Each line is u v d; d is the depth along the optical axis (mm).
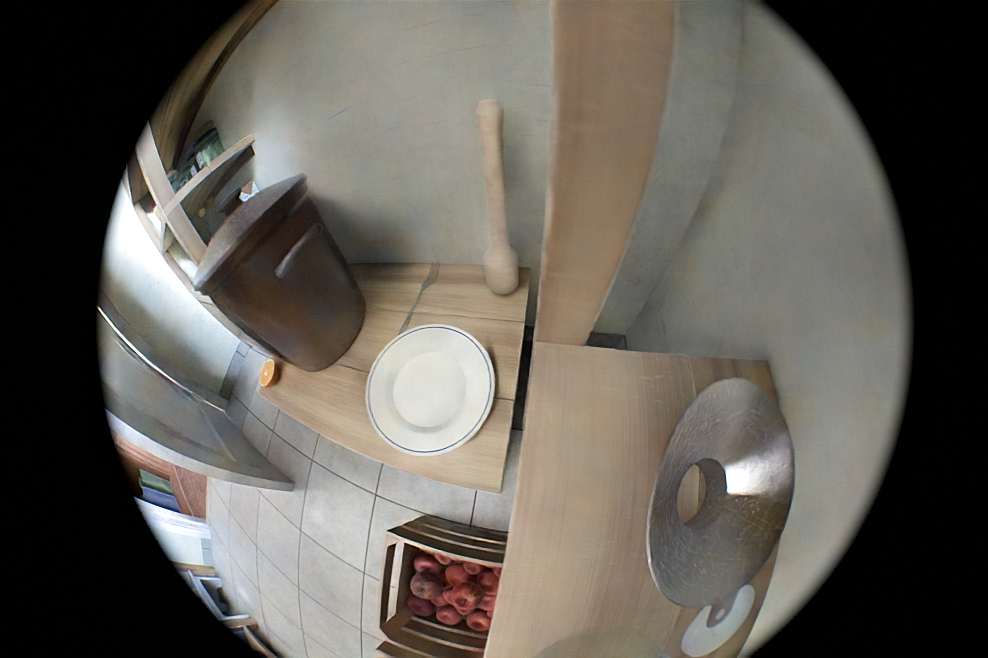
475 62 194
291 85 153
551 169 84
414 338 411
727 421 98
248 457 398
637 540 99
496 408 356
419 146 316
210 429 325
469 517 489
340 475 531
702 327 311
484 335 432
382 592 216
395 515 480
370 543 415
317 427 330
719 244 260
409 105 251
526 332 748
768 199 137
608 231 103
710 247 285
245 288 186
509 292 477
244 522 298
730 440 96
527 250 489
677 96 169
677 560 57
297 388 373
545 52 172
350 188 386
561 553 102
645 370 171
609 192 87
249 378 710
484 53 181
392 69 191
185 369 348
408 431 321
